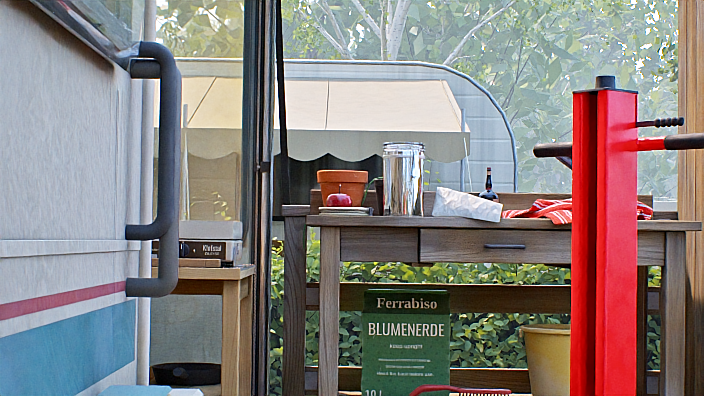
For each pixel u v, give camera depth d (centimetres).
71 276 109.1
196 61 895.7
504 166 896.2
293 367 395.7
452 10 3689.2
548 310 399.7
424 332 375.0
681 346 343.5
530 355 363.3
